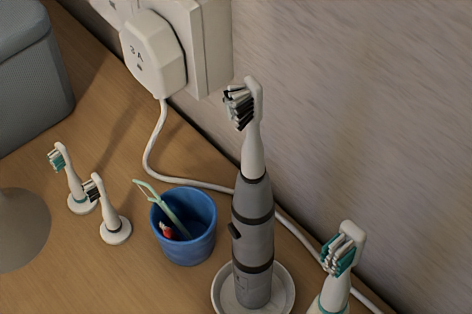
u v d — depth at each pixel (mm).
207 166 528
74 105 571
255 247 362
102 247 482
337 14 321
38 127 540
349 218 441
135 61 425
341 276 244
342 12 317
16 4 478
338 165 411
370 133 361
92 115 563
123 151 538
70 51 615
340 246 223
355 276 466
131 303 454
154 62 401
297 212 506
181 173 524
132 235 489
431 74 291
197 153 537
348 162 399
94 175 428
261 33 391
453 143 307
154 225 441
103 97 576
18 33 461
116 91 581
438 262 381
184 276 467
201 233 483
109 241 481
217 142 554
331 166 419
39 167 529
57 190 514
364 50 321
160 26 399
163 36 400
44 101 525
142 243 484
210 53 418
